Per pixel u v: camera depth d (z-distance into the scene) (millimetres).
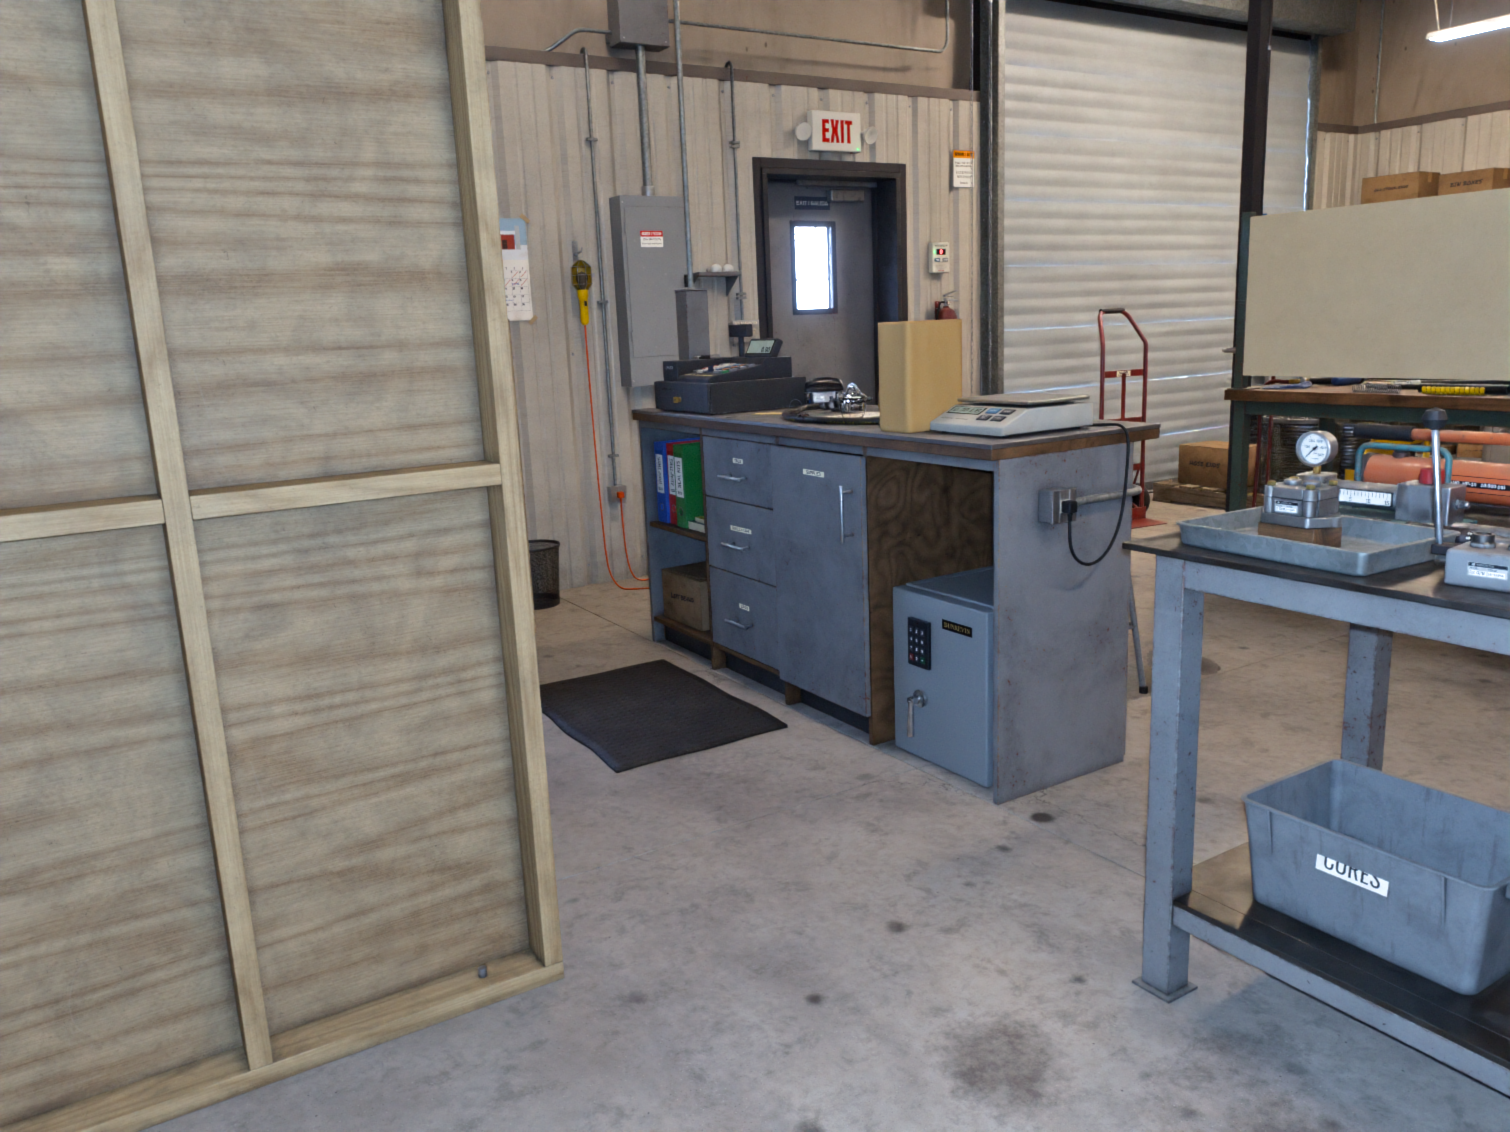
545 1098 1882
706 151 5611
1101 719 3091
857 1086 1878
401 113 1899
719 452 3896
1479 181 7475
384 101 1882
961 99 6408
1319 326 4371
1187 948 2088
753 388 4003
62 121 1651
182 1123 1859
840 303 6421
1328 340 4349
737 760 3299
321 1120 1852
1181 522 1908
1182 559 1861
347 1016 2070
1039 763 2983
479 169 1895
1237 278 4850
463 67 1861
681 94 4329
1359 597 1652
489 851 2196
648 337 5459
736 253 5794
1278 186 7979
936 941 2302
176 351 1776
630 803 3033
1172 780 1995
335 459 1929
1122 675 3109
